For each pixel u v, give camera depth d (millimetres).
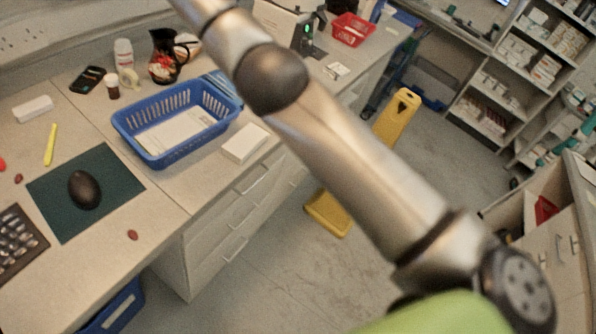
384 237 267
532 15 2111
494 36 2637
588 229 970
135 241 504
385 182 268
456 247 229
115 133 645
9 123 566
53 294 397
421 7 2495
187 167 645
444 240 233
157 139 665
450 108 2952
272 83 317
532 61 2508
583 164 1368
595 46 1891
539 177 1610
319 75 1065
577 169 1300
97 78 725
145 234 519
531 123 2875
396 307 245
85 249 463
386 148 292
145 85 779
